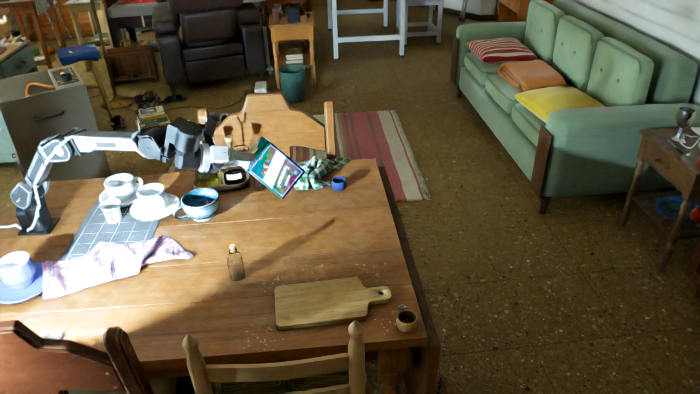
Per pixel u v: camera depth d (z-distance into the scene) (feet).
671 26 9.481
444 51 17.775
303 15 14.882
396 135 12.284
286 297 4.173
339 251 4.729
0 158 11.082
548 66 11.171
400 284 4.340
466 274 8.132
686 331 6.978
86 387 3.277
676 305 7.403
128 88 15.572
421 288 4.453
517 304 7.545
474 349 6.867
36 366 3.095
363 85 15.184
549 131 8.583
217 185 5.746
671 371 6.430
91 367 3.163
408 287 4.304
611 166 8.814
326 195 5.533
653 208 8.380
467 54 13.116
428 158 11.347
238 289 4.333
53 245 4.899
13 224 5.213
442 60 16.961
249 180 5.750
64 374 3.172
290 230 5.019
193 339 3.374
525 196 9.973
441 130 12.514
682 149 7.616
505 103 10.710
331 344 3.810
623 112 8.443
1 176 11.182
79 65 17.702
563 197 9.910
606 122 8.389
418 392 4.466
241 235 4.970
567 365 6.588
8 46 10.887
